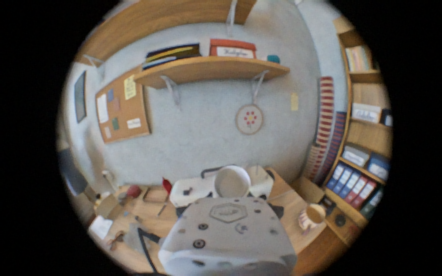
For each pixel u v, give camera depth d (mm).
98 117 259
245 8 179
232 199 100
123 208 239
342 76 292
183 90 410
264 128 569
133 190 378
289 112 579
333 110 477
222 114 489
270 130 584
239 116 500
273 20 313
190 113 452
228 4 157
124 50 202
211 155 547
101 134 296
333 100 447
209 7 171
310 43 412
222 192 201
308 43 411
